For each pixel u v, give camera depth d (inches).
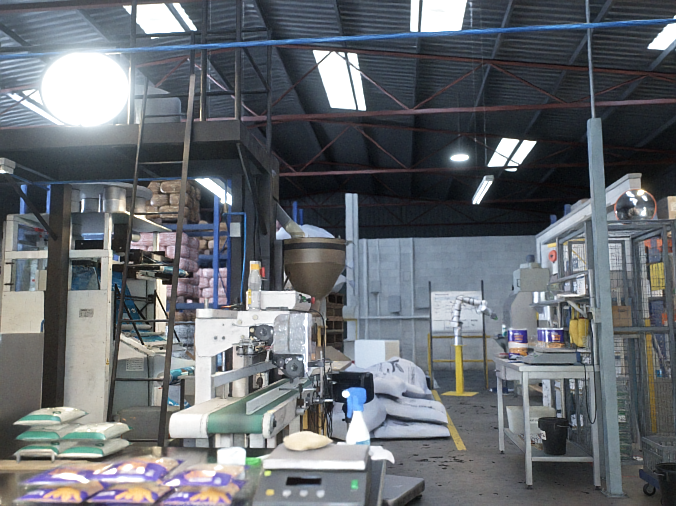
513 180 822.74
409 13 433.17
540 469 195.12
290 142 775.62
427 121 654.82
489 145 709.66
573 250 322.96
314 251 175.42
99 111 158.88
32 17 427.49
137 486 64.99
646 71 461.50
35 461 84.47
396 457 214.97
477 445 234.98
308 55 525.94
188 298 516.74
